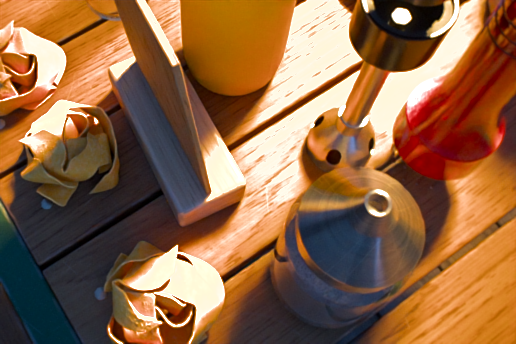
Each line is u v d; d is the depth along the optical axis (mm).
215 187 394
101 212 420
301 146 439
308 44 476
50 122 415
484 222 413
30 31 485
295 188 425
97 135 419
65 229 416
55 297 398
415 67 305
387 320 387
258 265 403
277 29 386
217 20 369
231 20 365
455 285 395
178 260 373
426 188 424
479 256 403
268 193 424
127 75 430
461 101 335
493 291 393
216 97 457
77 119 427
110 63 471
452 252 404
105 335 386
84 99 458
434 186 416
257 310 391
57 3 497
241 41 384
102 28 485
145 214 419
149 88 426
